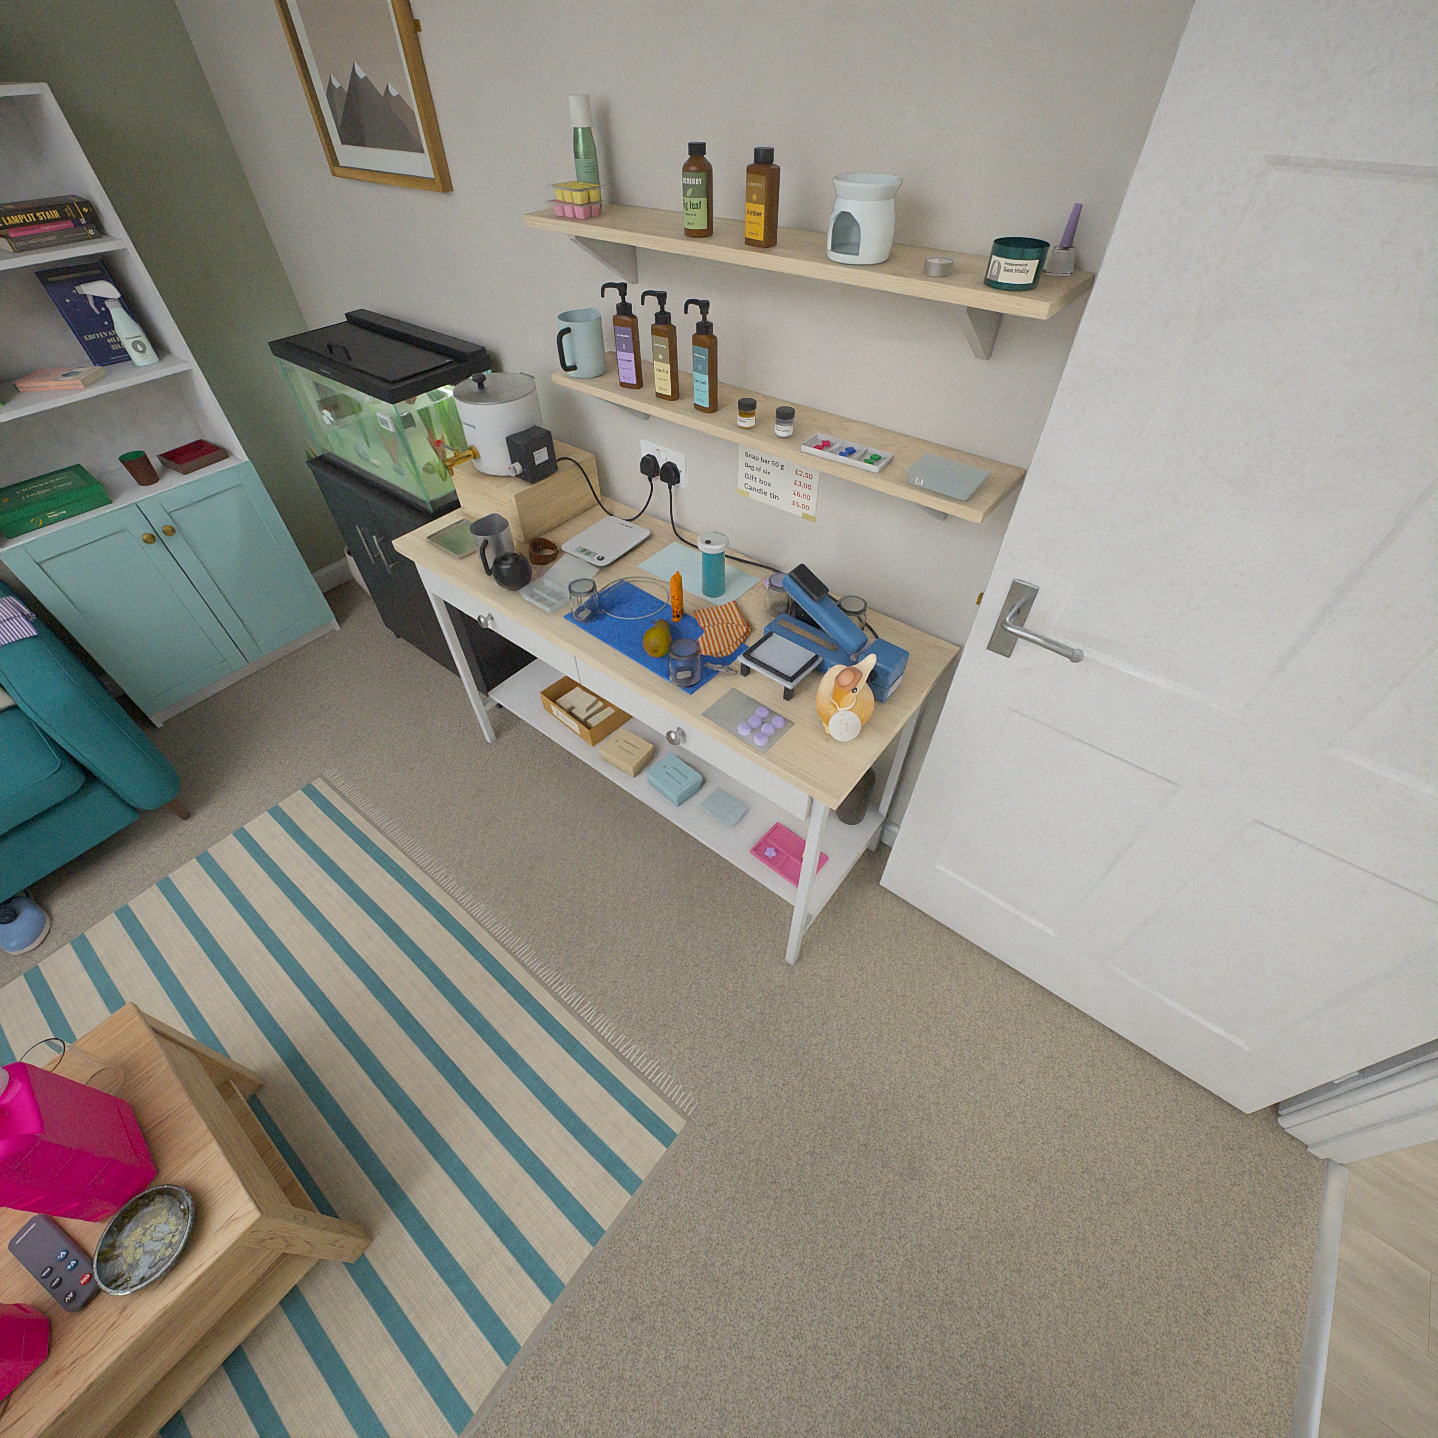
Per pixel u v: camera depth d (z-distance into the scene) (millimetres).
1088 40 757
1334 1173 1354
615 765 1890
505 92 1283
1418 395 657
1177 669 971
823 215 1050
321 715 2309
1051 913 1455
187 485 2010
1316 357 687
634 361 1295
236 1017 1595
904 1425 1116
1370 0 541
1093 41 755
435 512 1803
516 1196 1344
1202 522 841
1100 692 1068
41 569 1829
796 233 1059
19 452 1894
